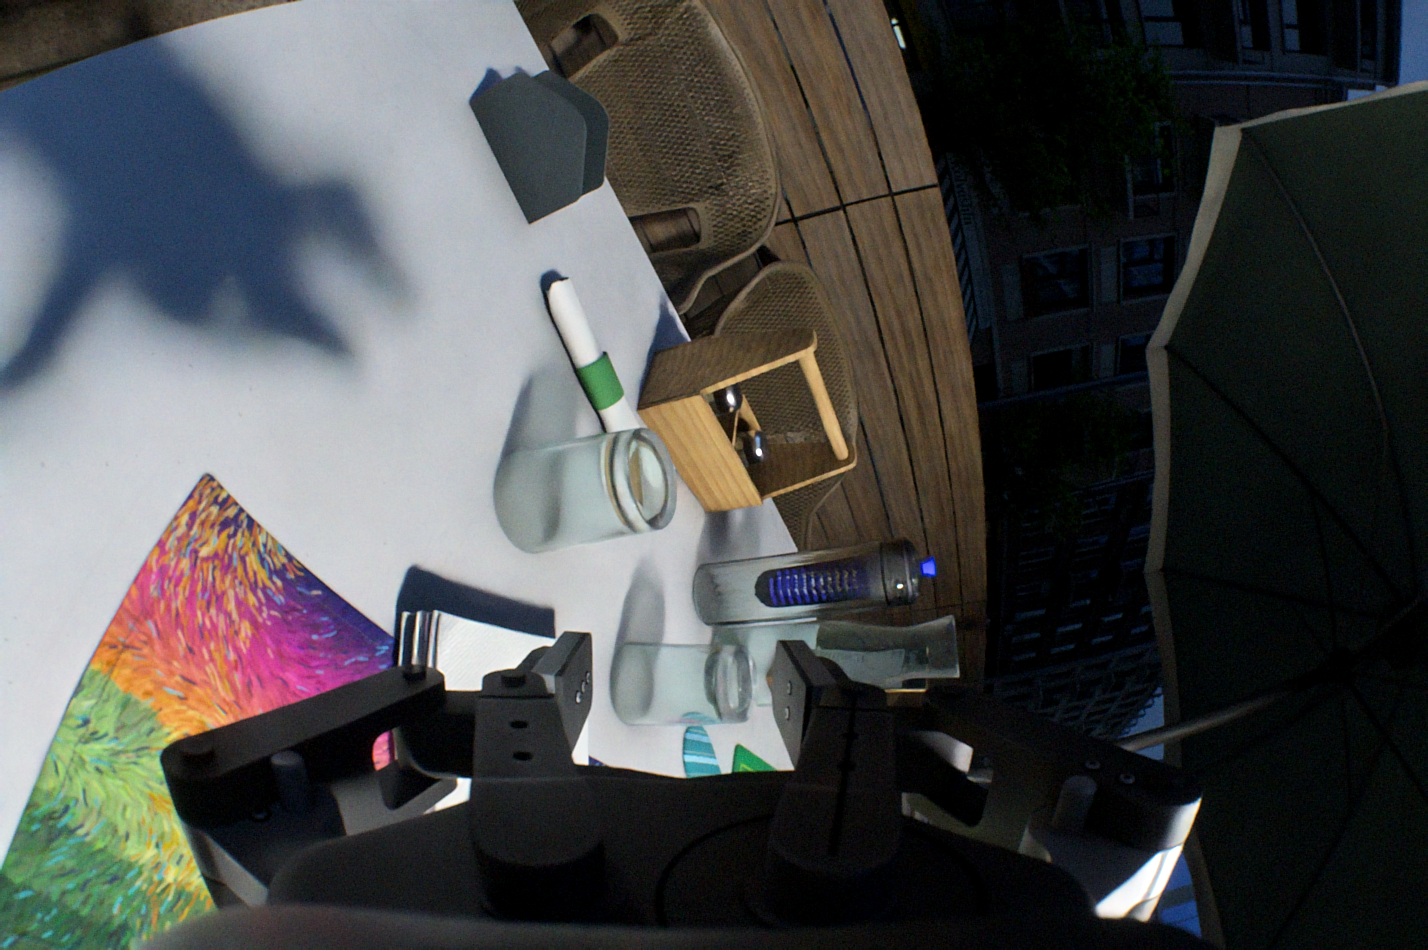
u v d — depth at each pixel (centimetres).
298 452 19.7
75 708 6.8
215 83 13.5
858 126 110.3
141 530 11.5
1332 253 68.1
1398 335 52.6
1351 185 50.8
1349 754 67.3
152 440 12.4
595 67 85.5
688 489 59.3
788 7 91.9
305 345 20.6
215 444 15.4
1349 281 65.4
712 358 52.5
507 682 8.7
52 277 7.7
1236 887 90.1
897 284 138.3
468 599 28.3
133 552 10.9
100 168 8.8
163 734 9.9
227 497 15.7
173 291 13.4
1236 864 97.0
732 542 68.3
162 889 6.7
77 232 8.4
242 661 14.5
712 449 54.4
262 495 17.5
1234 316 122.9
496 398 34.0
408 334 27.3
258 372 17.9
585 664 12.3
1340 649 69.0
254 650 15.2
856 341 152.5
